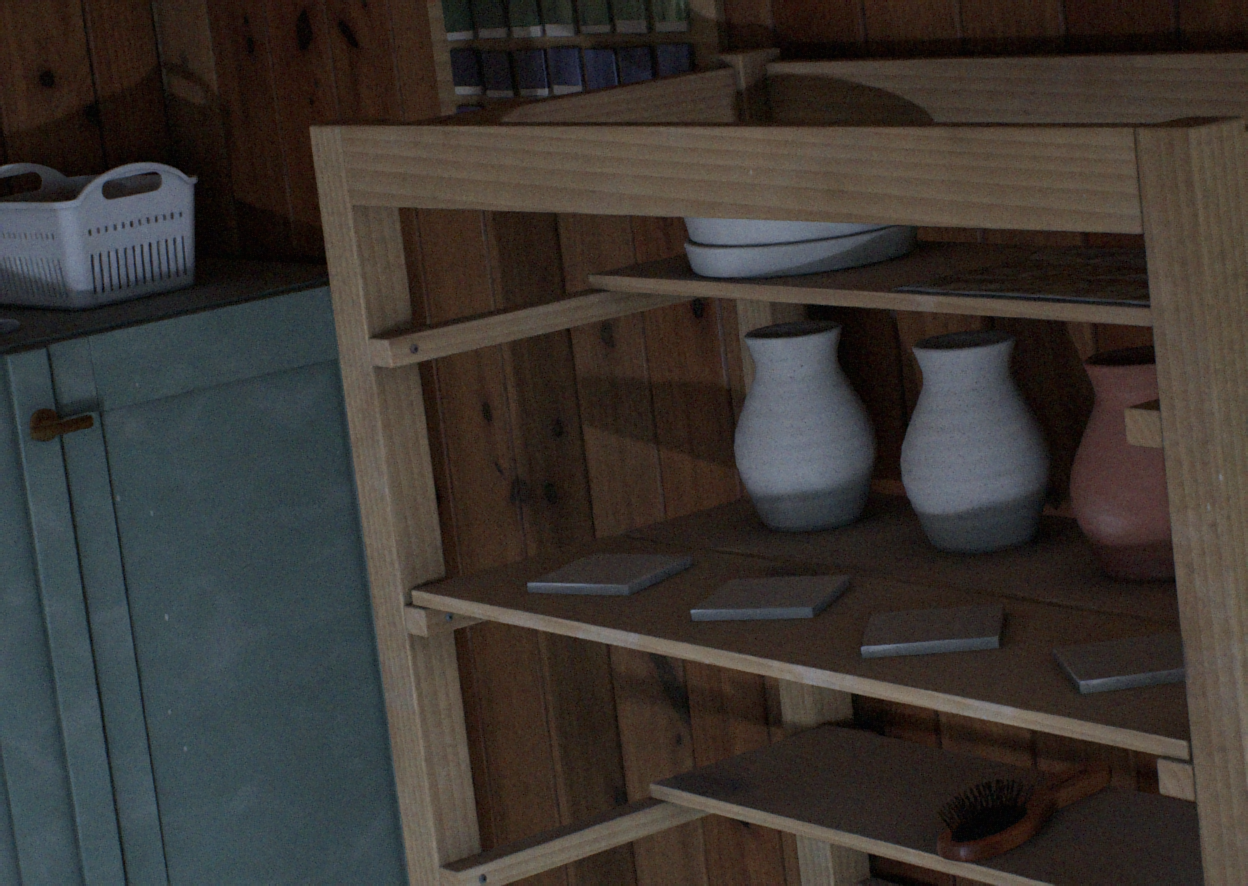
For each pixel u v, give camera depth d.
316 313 3.248
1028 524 2.503
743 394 2.963
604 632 2.416
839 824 2.593
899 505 2.699
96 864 3.137
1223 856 1.961
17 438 3.062
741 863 3.105
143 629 3.171
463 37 3.156
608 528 3.164
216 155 3.589
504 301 3.223
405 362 2.565
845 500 2.636
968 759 2.721
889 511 2.681
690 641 2.345
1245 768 1.933
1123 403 2.337
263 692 3.253
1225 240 1.889
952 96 2.617
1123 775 2.679
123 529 3.150
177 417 3.175
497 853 2.665
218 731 3.227
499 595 2.554
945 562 2.487
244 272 3.400
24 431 3.060
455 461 3.345
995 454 2.473
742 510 2.751
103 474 3.124
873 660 2.237
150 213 3.286
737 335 2.953
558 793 3.320
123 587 3.146
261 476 3.234
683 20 2.893
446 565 3.396
